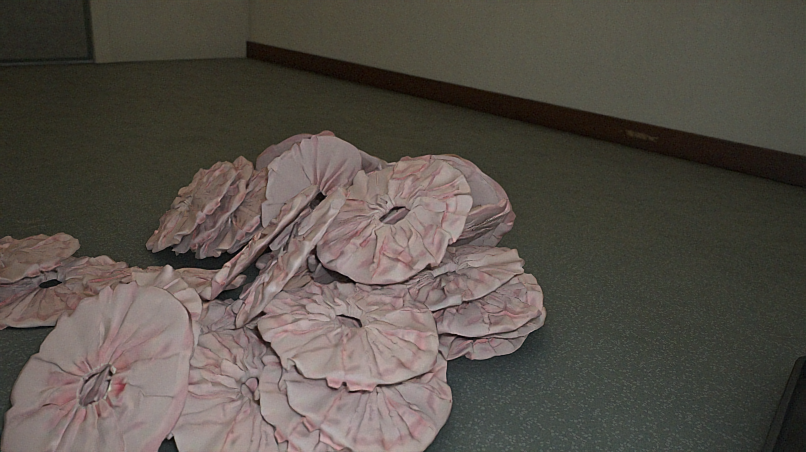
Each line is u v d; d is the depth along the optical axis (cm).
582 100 149.6
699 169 128.9
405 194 53.8
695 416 50.8
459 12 166.7
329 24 200.0
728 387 55.1
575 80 149.6
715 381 55.8
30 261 58.5
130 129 120.0
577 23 146.1
